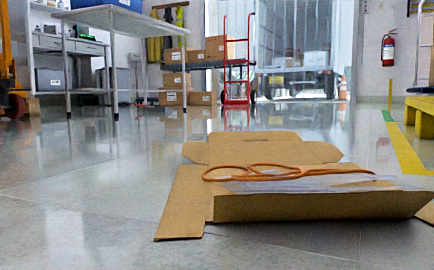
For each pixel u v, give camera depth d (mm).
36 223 450
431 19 4443
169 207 495
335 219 440
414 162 804
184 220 444
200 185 612
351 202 405
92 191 596
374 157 873
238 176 604
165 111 3104
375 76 4815
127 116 2522
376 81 4817
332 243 383
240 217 425
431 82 2062
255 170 675
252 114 2627
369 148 1009
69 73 4240
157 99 5648
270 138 932
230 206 401
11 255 360
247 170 707
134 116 2517
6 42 2115
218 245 379
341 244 380
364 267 330
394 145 1056
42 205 524
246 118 2226
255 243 384
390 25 4656
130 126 1755
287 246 376
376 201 405
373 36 4762
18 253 365
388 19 4657
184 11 5959
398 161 820
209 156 815
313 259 347
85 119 2256
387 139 1191
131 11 2467
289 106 3978
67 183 651
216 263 340
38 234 415
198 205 504
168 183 639
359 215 434
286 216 428
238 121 2001
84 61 4926
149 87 6480
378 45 4750
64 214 484
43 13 4366
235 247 374
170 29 3030
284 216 428
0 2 2075
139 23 2787
